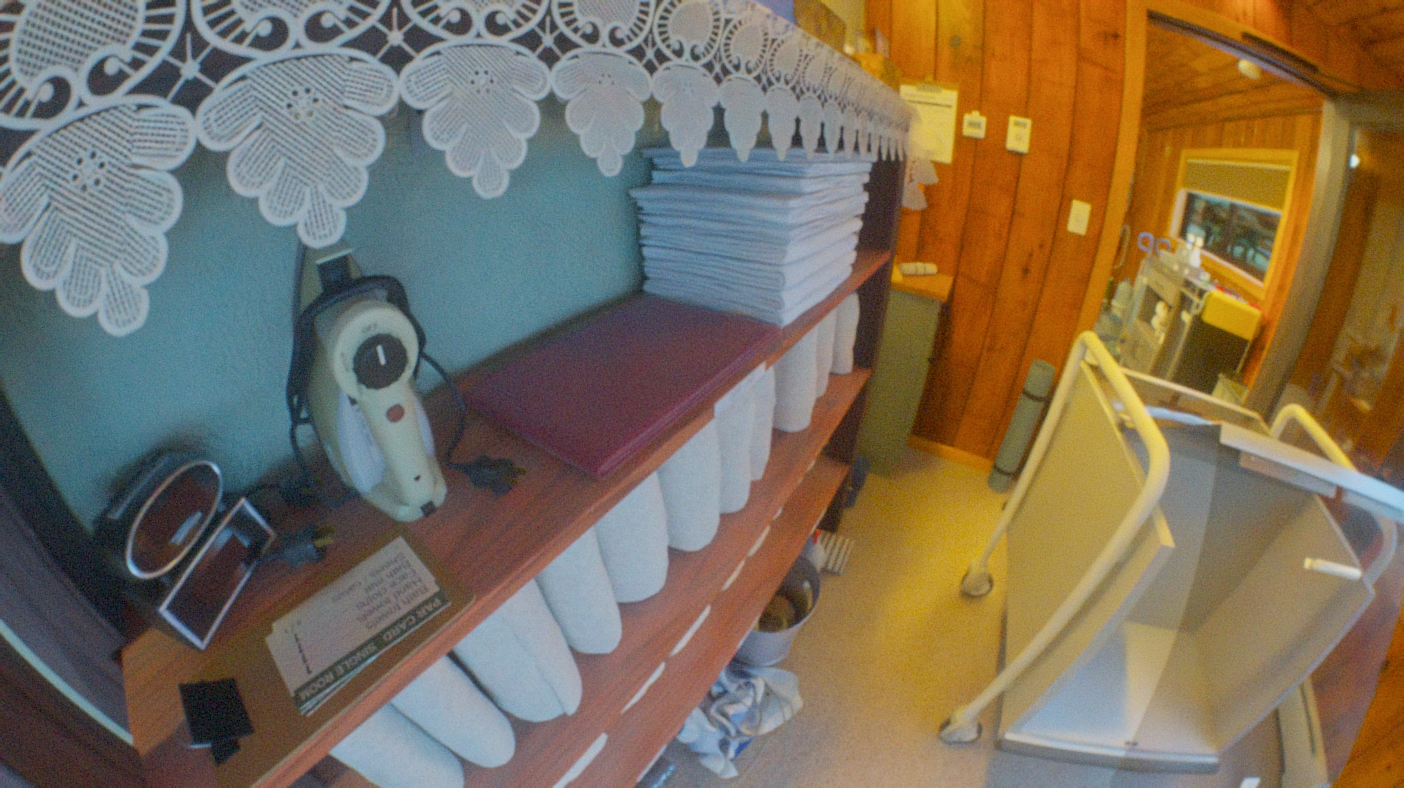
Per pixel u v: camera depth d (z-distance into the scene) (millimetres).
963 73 1261
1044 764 810
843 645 1256
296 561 260
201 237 237
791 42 344
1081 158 1159
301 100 102
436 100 146
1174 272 1813
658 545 586
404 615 243
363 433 297
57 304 127
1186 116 1994
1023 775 803
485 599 270
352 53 110
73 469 155
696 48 264
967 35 1176
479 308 535
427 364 493
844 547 1494
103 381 179
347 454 295
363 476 315
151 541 162
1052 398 1587
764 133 990
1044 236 1371
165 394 237
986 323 1655
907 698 1080
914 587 1419
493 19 159
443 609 255
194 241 232
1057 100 1112
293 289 248
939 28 1217
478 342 549
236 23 73
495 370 540
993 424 1810
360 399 230
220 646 191
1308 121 699
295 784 291
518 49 167
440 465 384
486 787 387
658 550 591
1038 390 1505
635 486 390
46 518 108
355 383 221
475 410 463
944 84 1316
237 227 265
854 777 902
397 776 280
